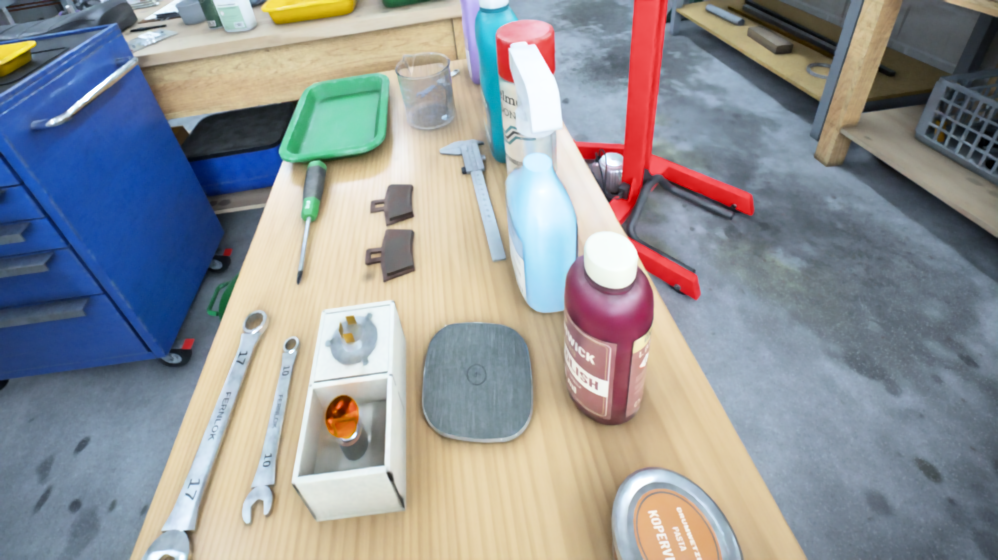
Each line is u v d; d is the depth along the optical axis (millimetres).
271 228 620
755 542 296
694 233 1476
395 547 320
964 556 804
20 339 1165
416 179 664
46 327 1147
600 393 341
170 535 340
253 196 1707
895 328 1142
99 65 1157
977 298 1174
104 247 1083
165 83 1419
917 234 1356
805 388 1059
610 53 2637
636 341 307
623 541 270
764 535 299
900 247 1328
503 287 487
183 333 1436
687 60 2438
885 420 986
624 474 336
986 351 1069
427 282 507
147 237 1234
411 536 324
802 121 1873
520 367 406
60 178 993
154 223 1271
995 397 992
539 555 306
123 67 1158
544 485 338
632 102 1386
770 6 2467
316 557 322
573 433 363
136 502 1060
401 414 373
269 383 435
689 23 2825
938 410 987
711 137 1871
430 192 635
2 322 1079
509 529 320
